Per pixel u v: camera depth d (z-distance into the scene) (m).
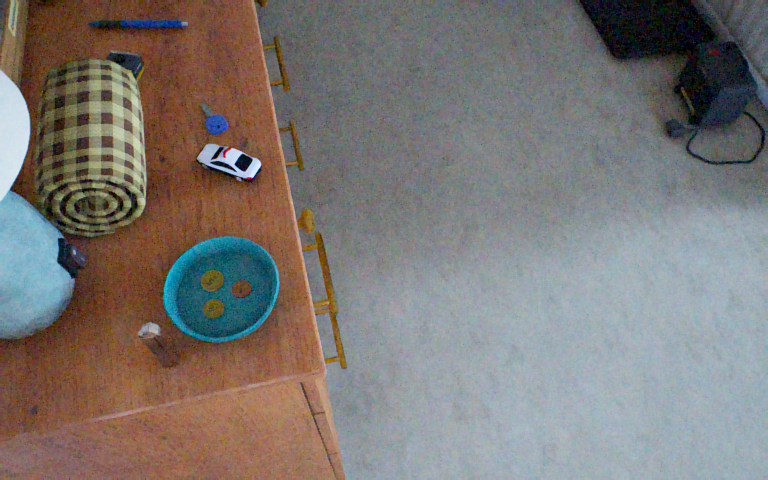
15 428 0.578
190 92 0.790
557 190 1.722
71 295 0.642
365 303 1.552
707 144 1.807
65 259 0.599
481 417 1.411
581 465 1.357
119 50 0.828
